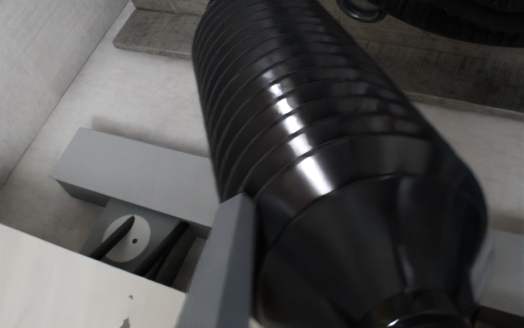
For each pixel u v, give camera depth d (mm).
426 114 662
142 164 655
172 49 786
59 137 777
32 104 771
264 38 162
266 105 128
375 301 95
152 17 830
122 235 617
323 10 188
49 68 783
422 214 100
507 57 646
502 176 602
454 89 651
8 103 737
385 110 123
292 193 108
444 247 99
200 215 604
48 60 778
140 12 842
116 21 871
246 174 124
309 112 121
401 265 94
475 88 645
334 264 98
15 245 495
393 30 686
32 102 770
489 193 596
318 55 142
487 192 597
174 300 435
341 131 114
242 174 124
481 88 643
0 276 483
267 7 177
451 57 674
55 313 453
